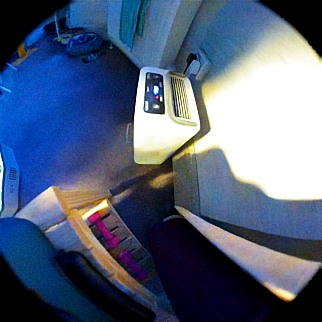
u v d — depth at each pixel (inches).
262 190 6.81
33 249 1.99
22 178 13.81
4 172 8.51
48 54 21.07
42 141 17.22
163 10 8.43
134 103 26.14
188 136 10.90
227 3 4.50
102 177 20.11
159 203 22.12
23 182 13.76
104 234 12.32
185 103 10.84
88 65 25.16
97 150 20.98
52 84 20.21
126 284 4.46
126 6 8.52
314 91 2.36
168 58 17.14
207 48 11.84
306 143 3.68
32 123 16.75
